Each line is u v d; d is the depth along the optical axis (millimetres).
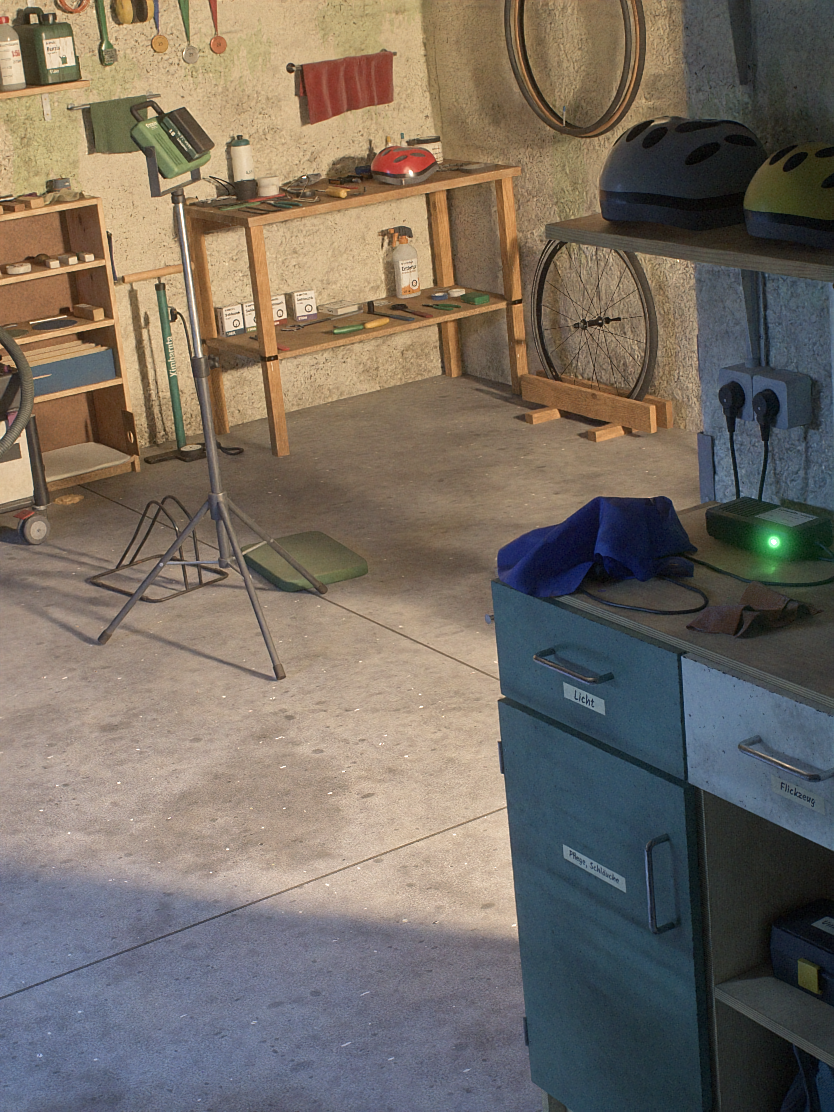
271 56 7189
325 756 4536
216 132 7137
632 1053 2846
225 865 4075
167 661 5195
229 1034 3471
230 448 7089
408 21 7458
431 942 3703
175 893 3981
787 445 2897
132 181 7006
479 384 7658
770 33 2718
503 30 7092
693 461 6434
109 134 6855
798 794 2393
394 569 5712
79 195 6693
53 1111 3299
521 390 7447
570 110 6888
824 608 2593
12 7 6646
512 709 2887
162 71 6978
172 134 4851
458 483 6451
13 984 3703
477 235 7546
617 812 2725
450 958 3642
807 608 2561
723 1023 2699
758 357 2893
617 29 6572
